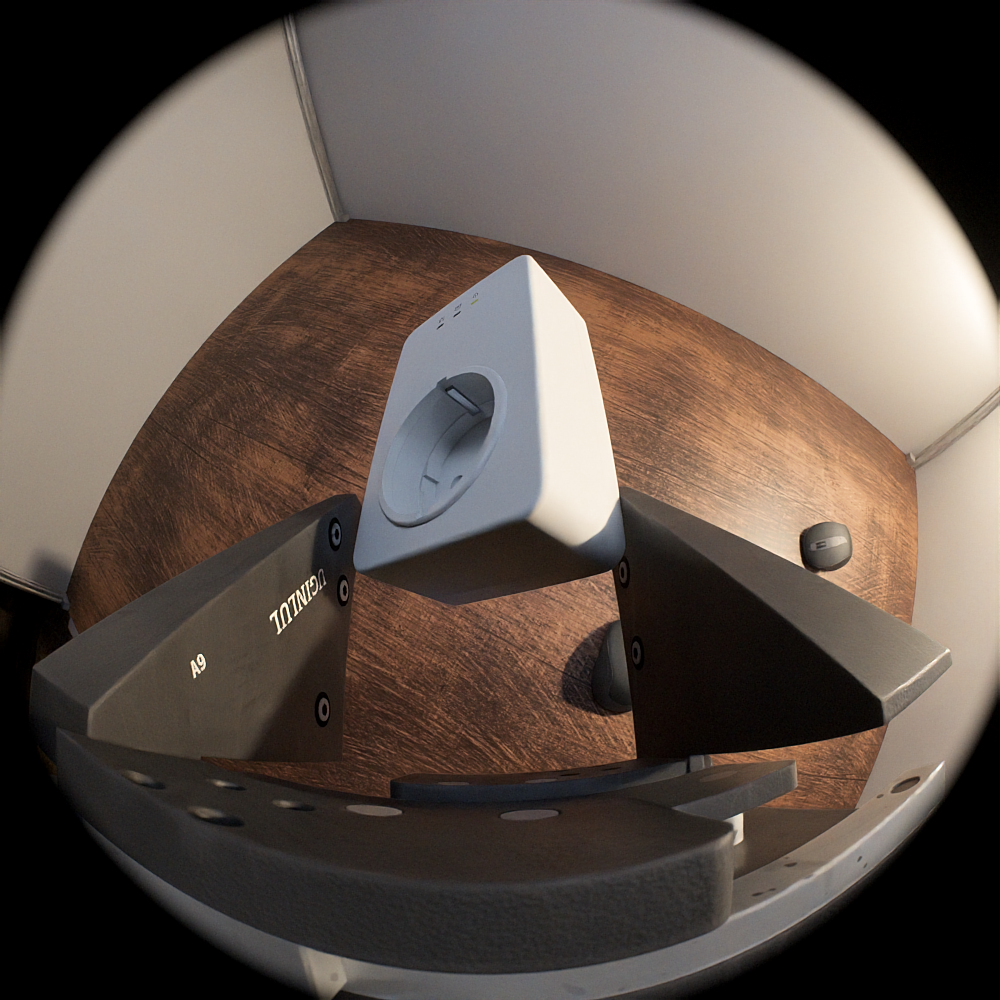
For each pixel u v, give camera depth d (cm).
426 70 33.4
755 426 50.8
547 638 41.2
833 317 42.3
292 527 7.6
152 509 46.9
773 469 48.3
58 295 22.5
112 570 42.9
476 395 11.1
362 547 10.1
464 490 8.2
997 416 22.4
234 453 50.1
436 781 5.7
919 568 40.6
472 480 8.1
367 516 10.6
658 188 42.4
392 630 41.5
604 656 38.5
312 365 55.4
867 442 50.4
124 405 47.1
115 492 48.3
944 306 23.4
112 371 41.4
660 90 26.7
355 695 38.7
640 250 54.6
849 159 19.1
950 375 30.0
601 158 41.9
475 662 40.3
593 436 9.7
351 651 40.5
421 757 36.3
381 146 51.7
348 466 48.8
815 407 52.7
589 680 39.4
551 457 7.4
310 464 49.0
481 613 42.2
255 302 63.3
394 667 40.0
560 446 7.9
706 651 5.4
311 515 8.6
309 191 61.0
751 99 20.9
